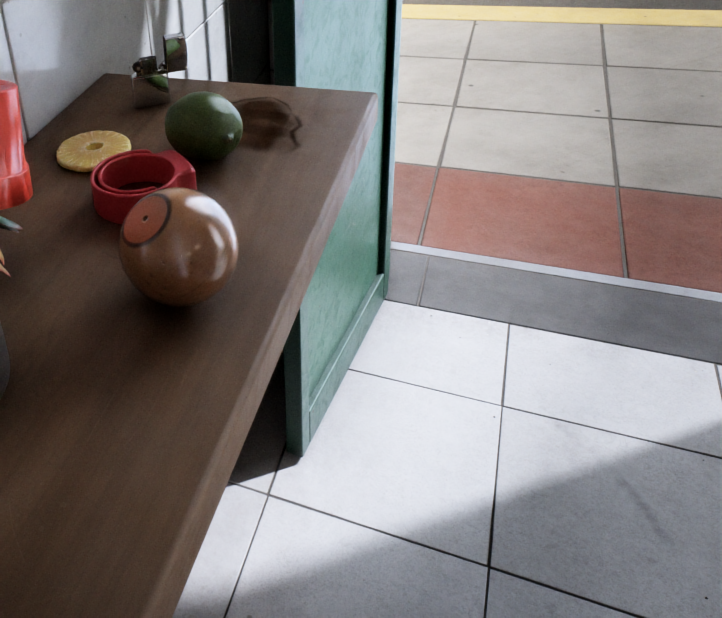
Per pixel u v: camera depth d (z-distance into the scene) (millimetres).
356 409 1409
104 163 658
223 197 633
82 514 392
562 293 1593
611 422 1309
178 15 1095
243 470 1329
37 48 783
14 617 350
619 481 1213
